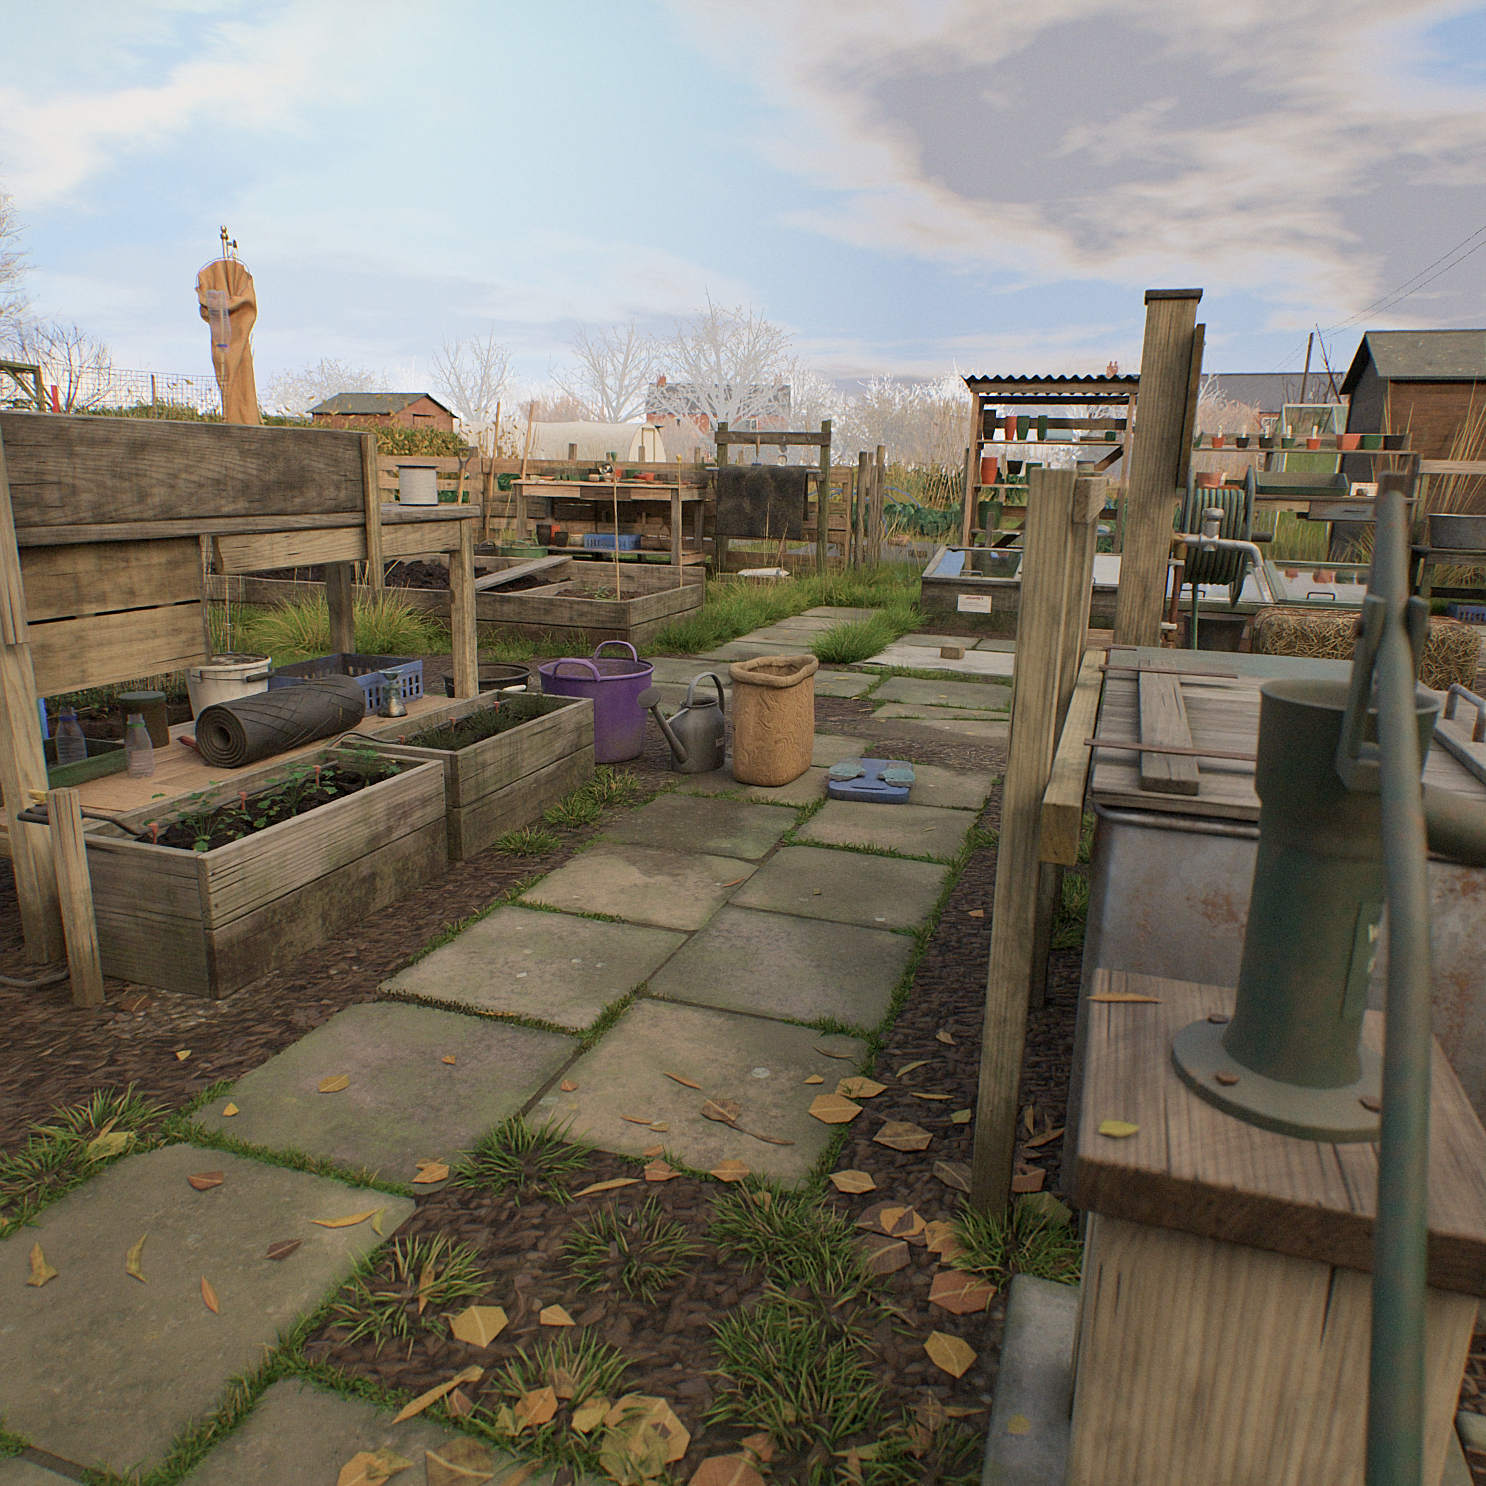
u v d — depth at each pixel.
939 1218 1.451
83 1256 1.348
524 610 5.782
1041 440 8.815
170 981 2.020
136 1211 1.430
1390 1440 0.506
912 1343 1.246
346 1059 1.803
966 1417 1.150
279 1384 1.169
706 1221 1.439
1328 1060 0.810
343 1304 1.267
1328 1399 0.774
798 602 7.525
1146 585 2.488
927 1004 2.039
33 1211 1.429
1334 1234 0.716
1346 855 0.769
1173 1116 0.809
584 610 5.668
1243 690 1.777
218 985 1.984
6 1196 1.450
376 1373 1.188
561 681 3.521
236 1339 1.227
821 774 3.547
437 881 2.579
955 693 4.893
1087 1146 0.770
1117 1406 0.829
